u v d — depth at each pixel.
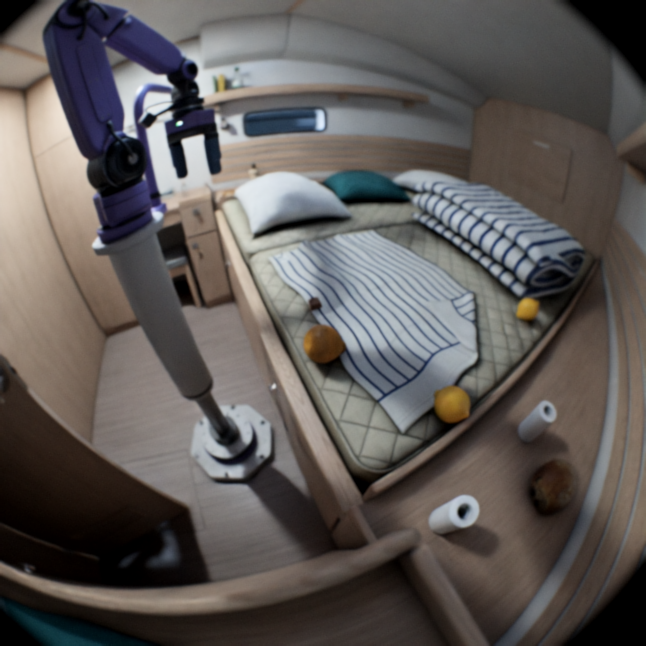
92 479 0.471
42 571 0.243
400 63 1.075
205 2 0.498
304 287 0.683
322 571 0.099
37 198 0.858
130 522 0.639
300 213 0.967
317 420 0.483
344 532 0.429
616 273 0.543
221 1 0.524
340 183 1.190
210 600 0.081
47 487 0.362
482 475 0.317
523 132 1.068
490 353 0.491
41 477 0.345
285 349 0.624
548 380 0.422
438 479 0.329
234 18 0.747
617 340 0.393
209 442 0.999
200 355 0.723
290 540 0.780
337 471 0.406
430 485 0.324
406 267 0.742
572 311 0.584
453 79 1.105
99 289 1.435
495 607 0.135
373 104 1.386
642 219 0.299
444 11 0.427
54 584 0.054
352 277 0.710
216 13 0.643
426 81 1.186
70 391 1.017
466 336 0.515
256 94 1.185
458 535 0.253
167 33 0.716
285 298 0.666
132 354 1.535
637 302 0.307
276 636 0.082
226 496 0.918
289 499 0.912
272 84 1.247
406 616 0.086
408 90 1.300
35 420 0.318
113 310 1.567
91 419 1.133
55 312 1.039
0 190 0.514
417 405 0.416
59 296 1.104
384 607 0.095
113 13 0.100
